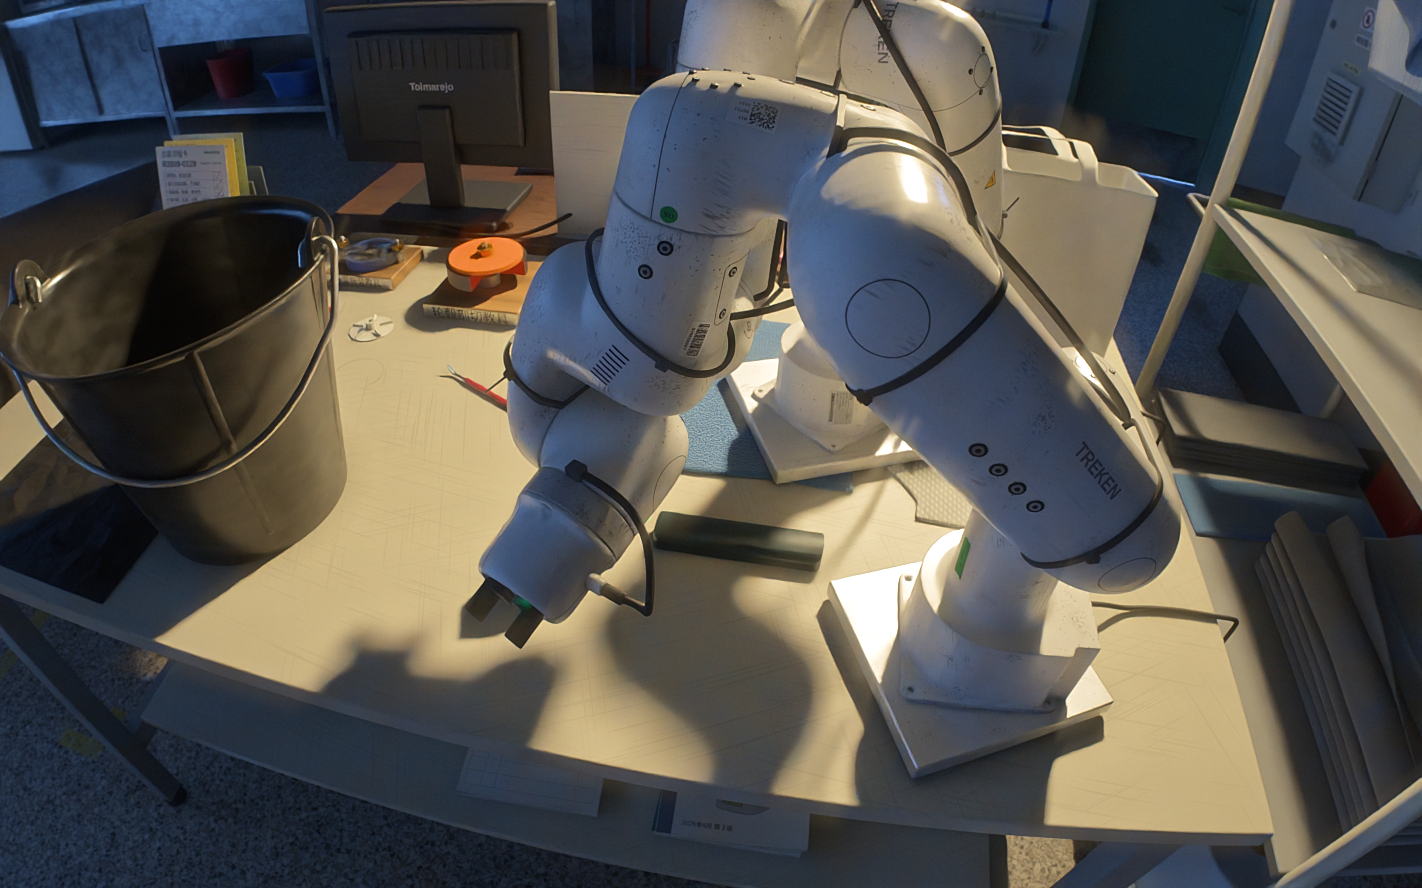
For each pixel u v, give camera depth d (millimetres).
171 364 491
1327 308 806
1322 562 840
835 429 806
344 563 682
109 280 632
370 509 736
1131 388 955
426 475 776
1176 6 3272
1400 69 636
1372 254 972
